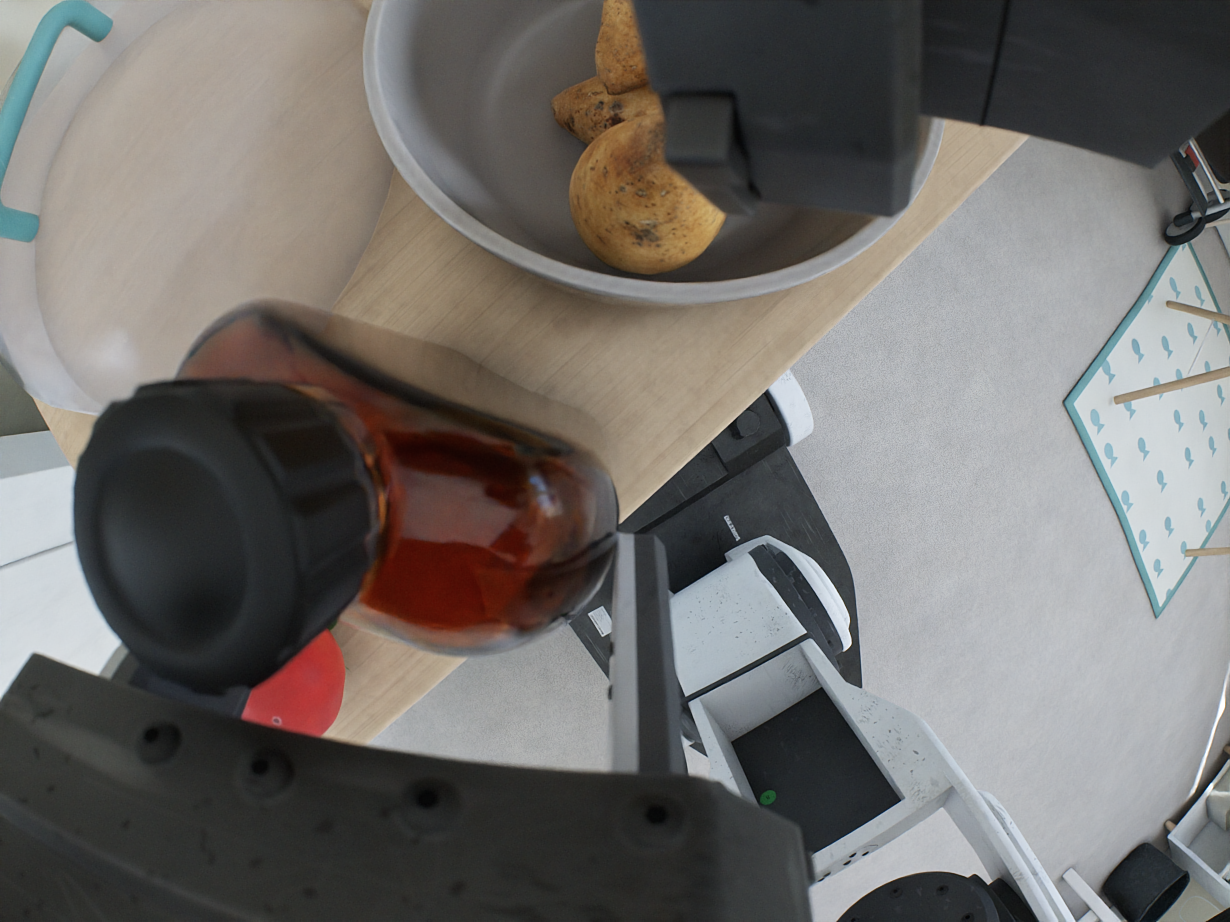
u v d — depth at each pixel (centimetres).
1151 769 129.9
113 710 5.1
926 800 27.2
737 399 25.8
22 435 31.9
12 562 36.1
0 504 29.5
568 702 118.9
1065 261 108.4
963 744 123.5
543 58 23.1
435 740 119.7
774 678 42.7
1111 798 130.2
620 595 9.8
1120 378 111.6
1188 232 95.7
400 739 119.6
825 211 21.7
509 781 5.3
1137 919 111.0
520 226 23.3
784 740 41.1
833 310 25.3
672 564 97.9
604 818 5.0
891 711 32.5
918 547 116.2
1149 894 113.7
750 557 52.0
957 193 24.6
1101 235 107.5
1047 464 114.6
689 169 5.1
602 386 25.6
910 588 117.3
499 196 23.4
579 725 119.6
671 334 25.4
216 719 5.4
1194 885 114.0
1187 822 126.1
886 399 112.0
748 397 25.8
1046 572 118.0
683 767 6.9
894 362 111.1
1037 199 106.5
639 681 8.0
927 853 128.3
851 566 116.3
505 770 5.4
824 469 113.6
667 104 5.0
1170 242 102.7
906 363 111.1
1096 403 112.3
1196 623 122.7
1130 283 109.1
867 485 114.2
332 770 5.2
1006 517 115.9
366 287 24.8
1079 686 122.9
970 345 110.8
